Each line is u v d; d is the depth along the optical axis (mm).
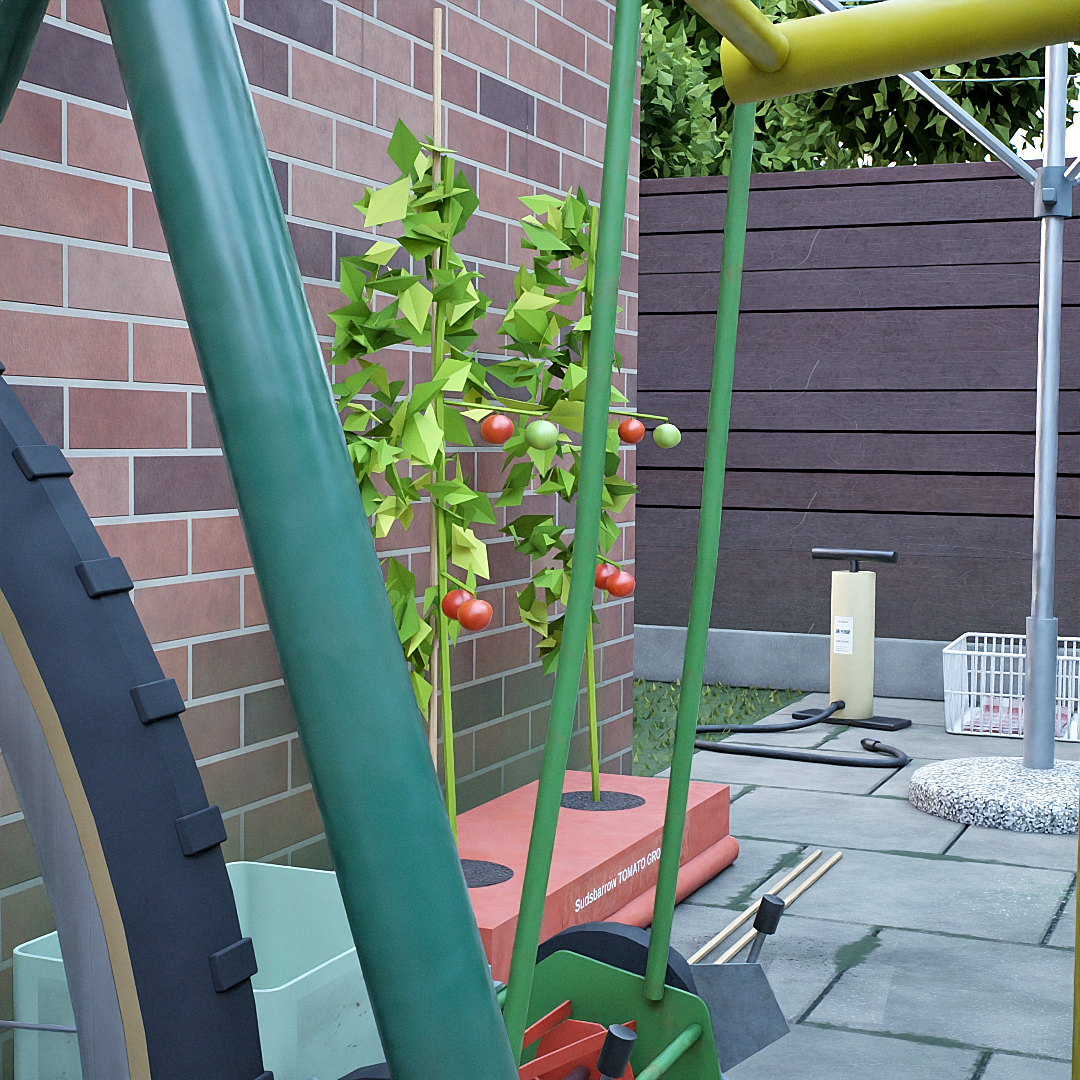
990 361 4561
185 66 432
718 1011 1640
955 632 4632
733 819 3192
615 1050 1249
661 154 5622
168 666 2040
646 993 1644
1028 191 4502
